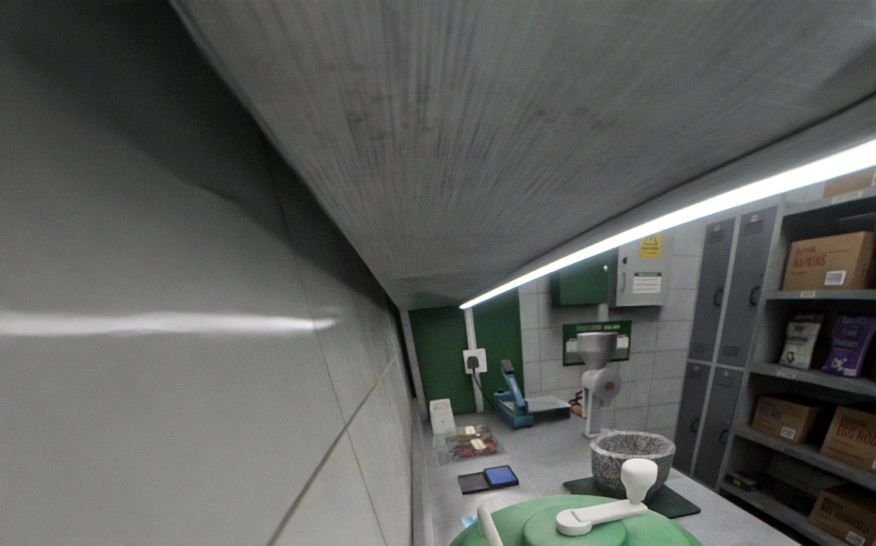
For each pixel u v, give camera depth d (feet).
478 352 4.406
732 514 2.160
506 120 0.366
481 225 0.830
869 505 5.251
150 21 0.255
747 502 8.017
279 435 0.431
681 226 6.446
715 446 7.853
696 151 0.458
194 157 0.292
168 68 0.265
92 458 0.170
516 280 1.717
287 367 0.493
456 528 2.265
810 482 7.121
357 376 1.041
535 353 7.217
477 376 4.659
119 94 0.208
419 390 4.565
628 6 0.214
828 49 0.255
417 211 0.670
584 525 0.933
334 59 0.239
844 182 4.163
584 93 0.319
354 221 0.675
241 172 0.396
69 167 0.167
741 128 0.385
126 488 0.191
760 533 1.962
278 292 0.494
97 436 0.174
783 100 0.322
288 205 0.586
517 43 0.245
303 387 0.550
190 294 0.277
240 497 0.320
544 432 3.909
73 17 0.190
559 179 0.566
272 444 0.408
